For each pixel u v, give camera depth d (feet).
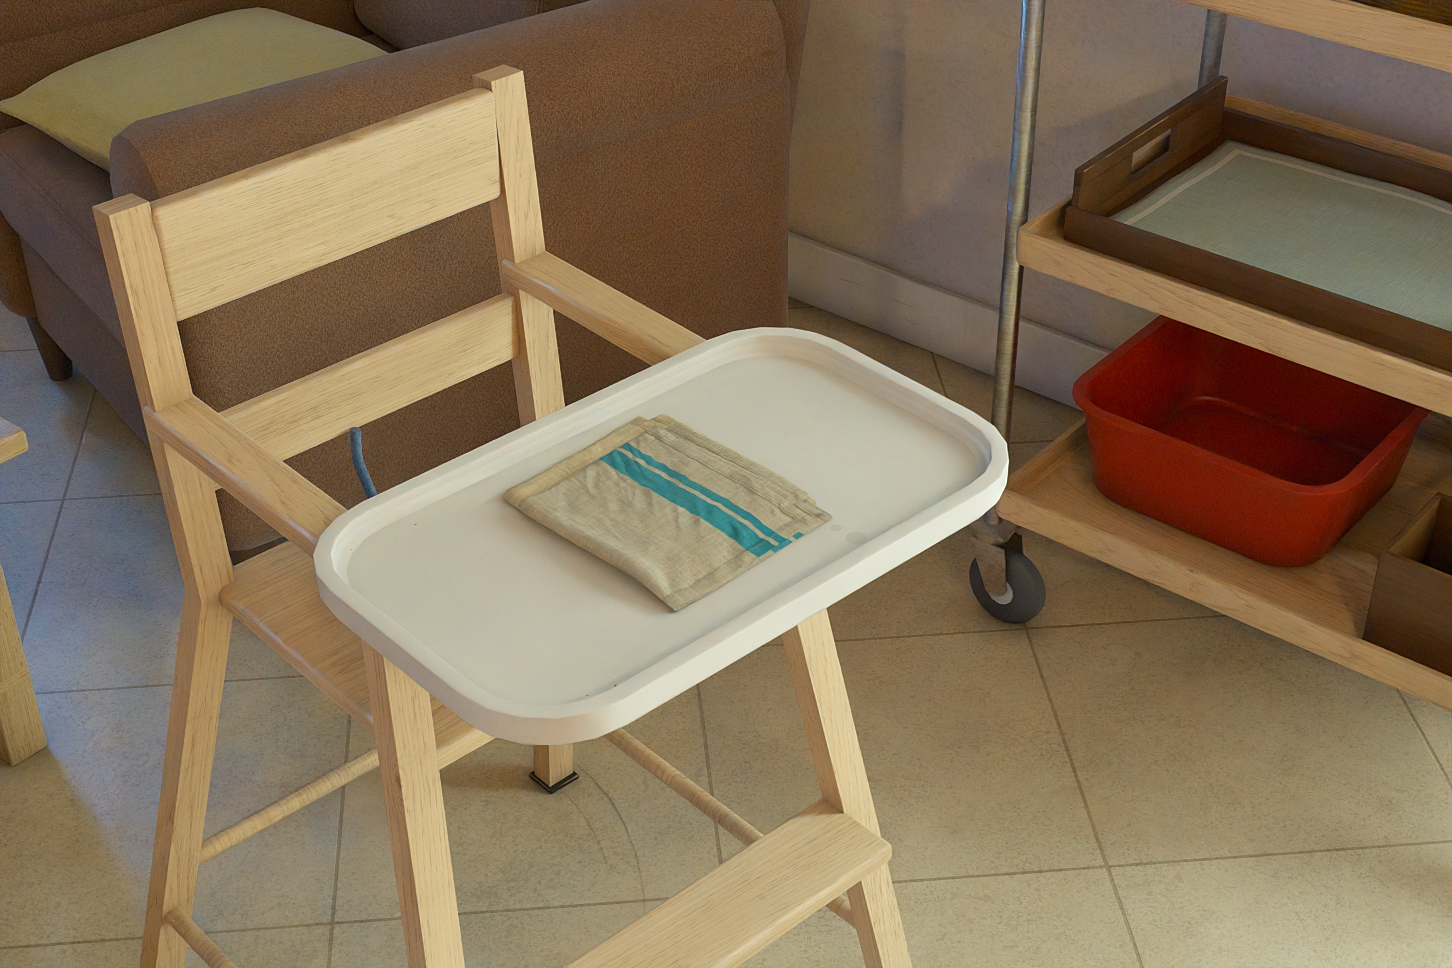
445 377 5.760
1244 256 7.184
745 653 4.310
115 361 8.424
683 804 7.391
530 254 5.773
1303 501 7.300
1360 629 7.273
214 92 8.080
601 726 4.094
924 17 9.128
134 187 7.095
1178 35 8.345
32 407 9.625
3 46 8.675
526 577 4.494
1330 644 7.151
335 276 7.494
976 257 9.548
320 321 7.546
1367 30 6.057
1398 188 7.595
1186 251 7.050
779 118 8.393
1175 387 8.396
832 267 10.107
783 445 4.908
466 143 5.490
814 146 9.892
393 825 4.862
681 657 4.191
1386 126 7.937
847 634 8.175
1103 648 8.085
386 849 7.223
